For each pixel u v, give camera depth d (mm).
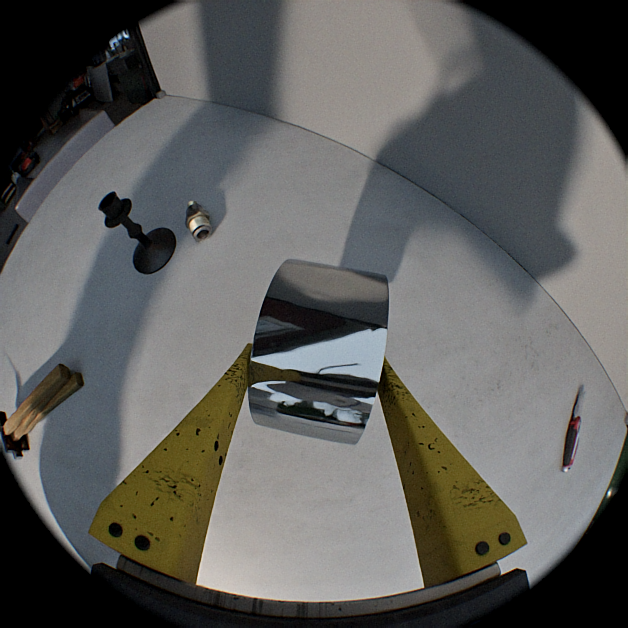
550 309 349
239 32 255
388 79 255
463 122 247
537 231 293
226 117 466
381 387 126
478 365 318
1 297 320
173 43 306
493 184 297
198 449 67
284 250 358
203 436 73
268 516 256
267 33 247
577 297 300
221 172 405
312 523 255
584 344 331
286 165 410
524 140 201
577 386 307
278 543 243
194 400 296
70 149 618
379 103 304
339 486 272
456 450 75
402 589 213
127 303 329
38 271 344
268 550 238
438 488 60
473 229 385
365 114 339
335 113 371
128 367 302
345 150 427
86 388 287
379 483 273
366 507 263
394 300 342
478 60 149
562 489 246
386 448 287
